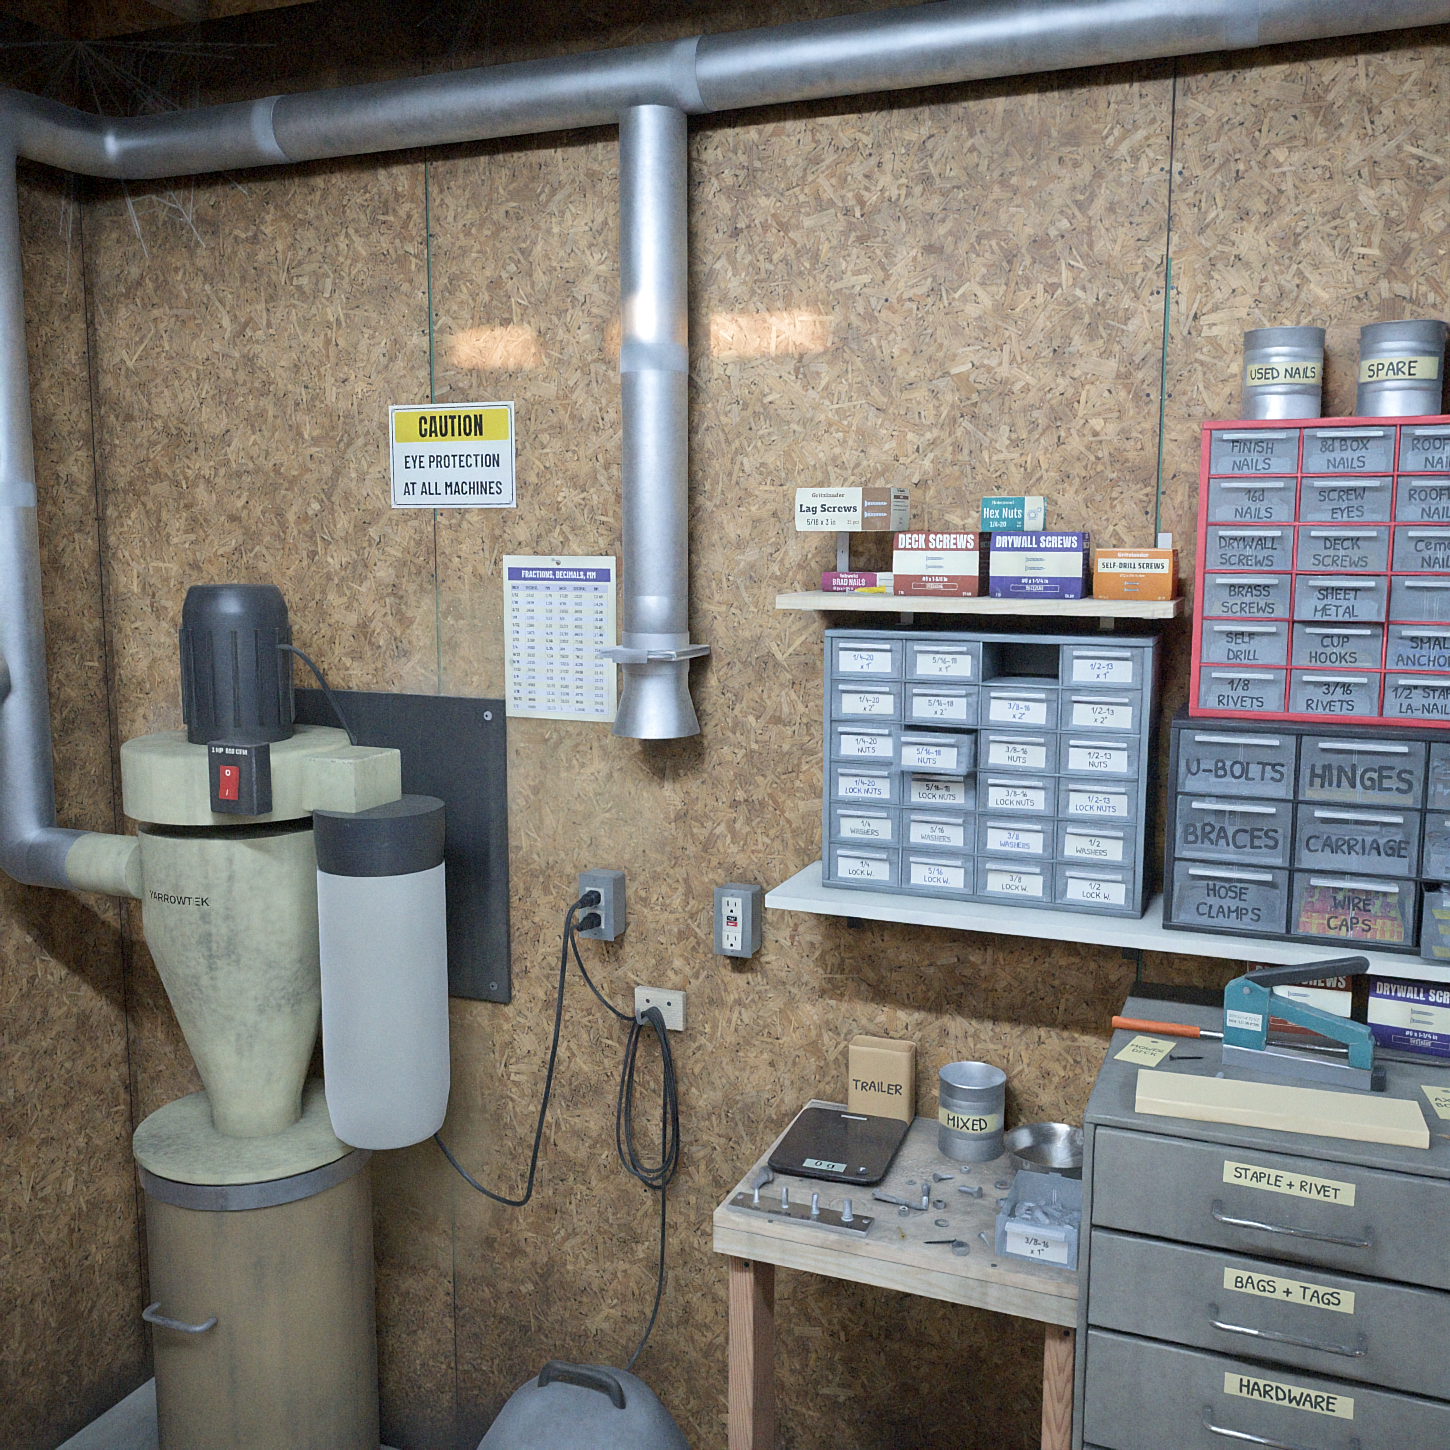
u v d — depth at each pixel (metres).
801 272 2.140
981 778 1.980
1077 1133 2.089
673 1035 2.387
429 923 2.249
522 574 2.385
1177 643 1.997
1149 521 1.991
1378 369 1.740
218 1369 2.315
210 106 2.401
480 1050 2.543
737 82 2.023
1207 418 1.945
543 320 2.316
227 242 2.539
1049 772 1.933
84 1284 2.776
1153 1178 1.541
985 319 2.044
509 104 2.159
